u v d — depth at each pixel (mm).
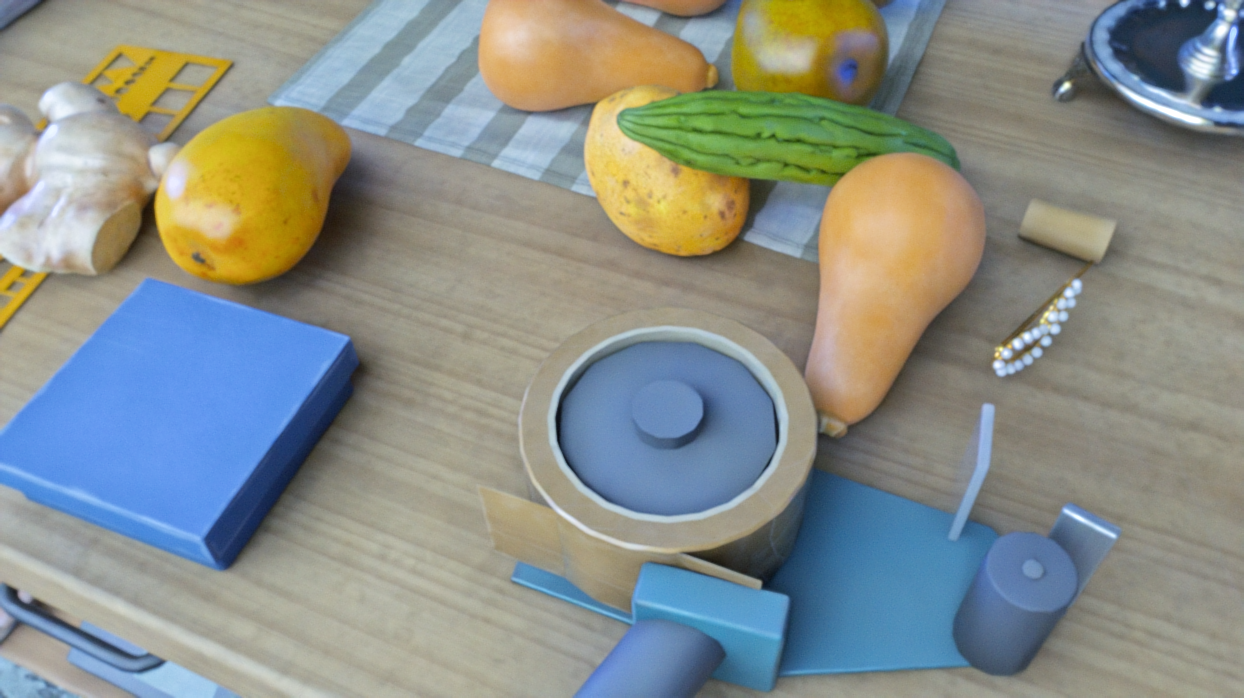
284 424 385
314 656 358
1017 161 520
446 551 383
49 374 444
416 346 449
